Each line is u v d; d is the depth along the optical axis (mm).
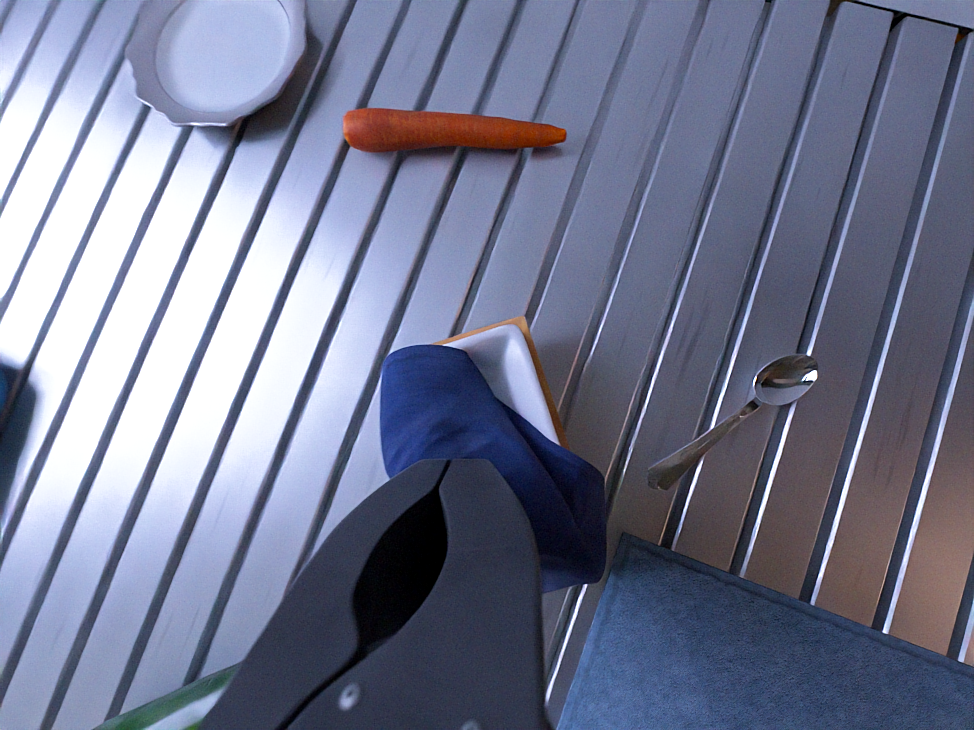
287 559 250
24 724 253
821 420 233
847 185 256
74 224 290
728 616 224
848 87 254
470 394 210
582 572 180
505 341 210
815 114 254
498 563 85
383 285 265
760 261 249
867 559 223
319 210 282
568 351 250
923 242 239
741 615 223
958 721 209
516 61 275
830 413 233
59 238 290
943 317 234
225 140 287
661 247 252
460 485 121
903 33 255
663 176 257
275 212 278
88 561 261
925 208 242
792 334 240
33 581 263
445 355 205
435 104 276
